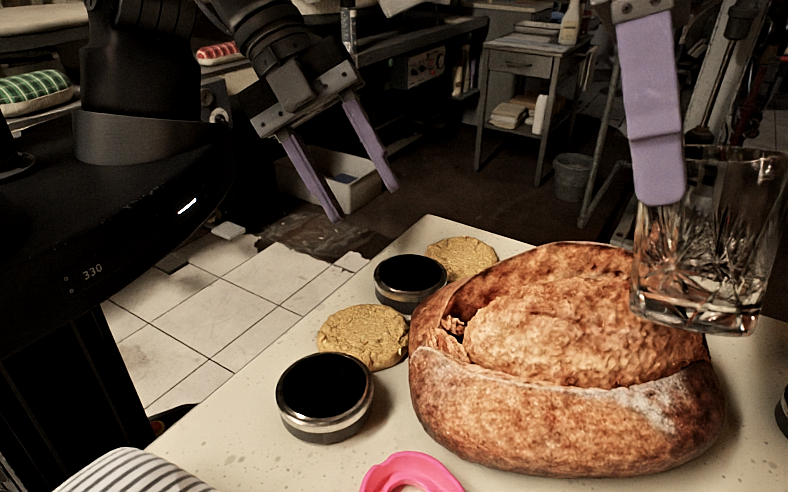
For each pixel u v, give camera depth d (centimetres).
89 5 57.2
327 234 233.6
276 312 185.4
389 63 226.5
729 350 45.0
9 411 71.3
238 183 278.8
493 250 56.7
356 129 47.8
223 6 44.9
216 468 34.7
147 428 99.8
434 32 252.8
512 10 297.0
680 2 27.3
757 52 220.1
